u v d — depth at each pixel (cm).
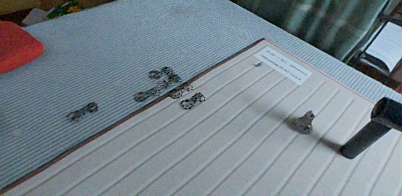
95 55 85.7
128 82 78.7
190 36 99.8
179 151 62.8
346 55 104.1
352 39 94.3
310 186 59.9
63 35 92.1
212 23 108.5
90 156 59.2
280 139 68.6
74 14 102.2
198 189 56.5
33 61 80.2
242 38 102.7
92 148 60.7
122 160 59.5
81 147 60.6
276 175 61.0
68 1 188.9
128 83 78.4
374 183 62.2
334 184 60.9
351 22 92.1
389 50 111.0
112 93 74.5
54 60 81.8
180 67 85.8
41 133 62.7
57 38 90.2
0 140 60.6
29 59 78.6
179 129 67.4
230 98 77.5
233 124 70.6
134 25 101.2
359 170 64.4
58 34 91.9
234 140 66.8
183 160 61.2
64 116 66.8
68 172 56.0
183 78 82.0
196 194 55.7
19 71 76.6
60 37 91.0
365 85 89.5
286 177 60.9
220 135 67.5
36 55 79.8
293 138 69.3
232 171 60.5
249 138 67.8
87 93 73.4
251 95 79.4
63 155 58.7
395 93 88.2
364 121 76.7
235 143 66.2
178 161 60.8
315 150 67.3
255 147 66.0
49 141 61.3
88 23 98.6
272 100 78.9
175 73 83.3
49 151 59.6
